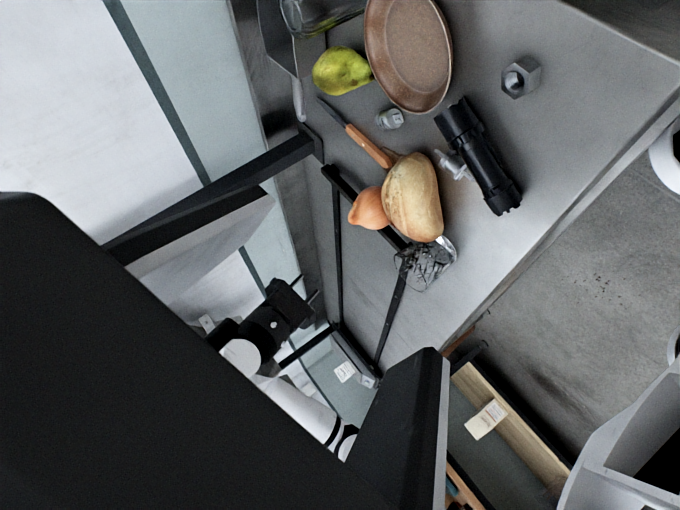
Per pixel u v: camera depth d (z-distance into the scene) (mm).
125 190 755
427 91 469
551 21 311
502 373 2501
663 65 268
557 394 2089
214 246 88
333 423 651
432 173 532
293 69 615
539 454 2259
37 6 480
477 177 437
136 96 634
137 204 799
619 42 281
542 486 2513
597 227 1283
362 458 91
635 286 1291
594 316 1527
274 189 1050
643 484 392
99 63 566
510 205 430
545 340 1896
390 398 103
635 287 1293
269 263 1340
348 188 817
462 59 404
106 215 770
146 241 67
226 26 640
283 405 628
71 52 535
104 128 640
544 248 1189
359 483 50
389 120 537
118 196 755
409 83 488
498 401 2313
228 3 599
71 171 659
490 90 397
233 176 812
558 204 408
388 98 549
